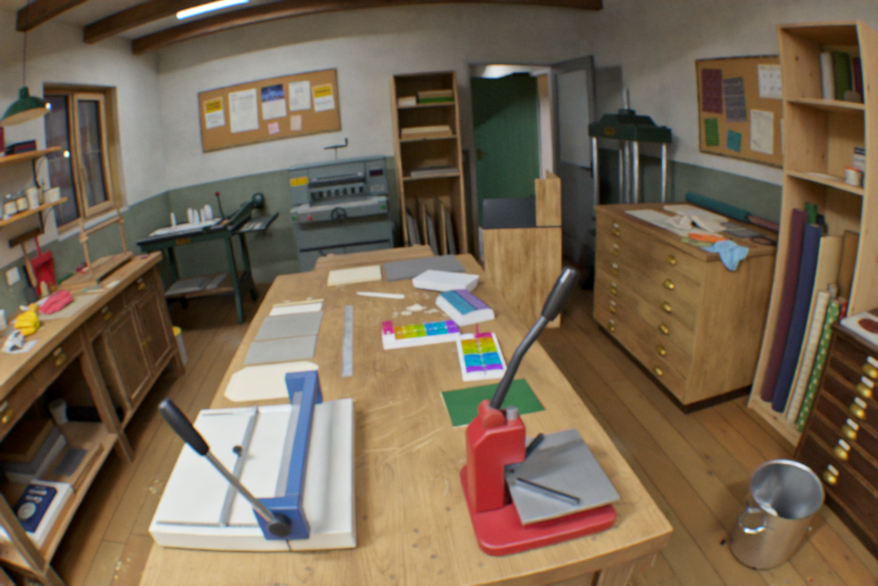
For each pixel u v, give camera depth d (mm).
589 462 748
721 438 2047
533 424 983
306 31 4181
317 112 4483
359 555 672
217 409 1090
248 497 580
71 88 2583
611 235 2929
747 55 2217
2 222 1612
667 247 2291
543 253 3299
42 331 1593
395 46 4378
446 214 4437
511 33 4479
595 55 4302
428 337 1378
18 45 1662
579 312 3703
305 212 3761
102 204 3237
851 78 1452
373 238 4150
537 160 6529
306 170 3932
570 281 618
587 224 4517
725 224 2472
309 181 3974
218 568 621
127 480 1967
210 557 642
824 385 1477
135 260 2692
